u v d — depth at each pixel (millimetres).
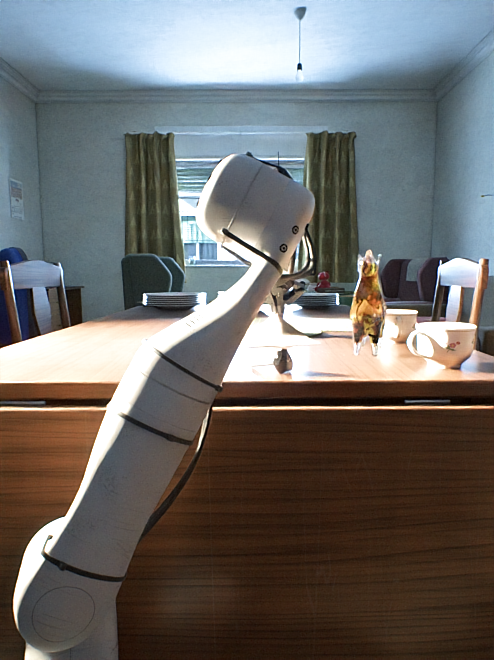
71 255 5142
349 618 630
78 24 3562
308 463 612
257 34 3723
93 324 1322
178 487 570
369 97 4906
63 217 5093
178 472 612
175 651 634
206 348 447
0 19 3487
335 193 4889
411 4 3312
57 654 482
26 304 2266
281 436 608
